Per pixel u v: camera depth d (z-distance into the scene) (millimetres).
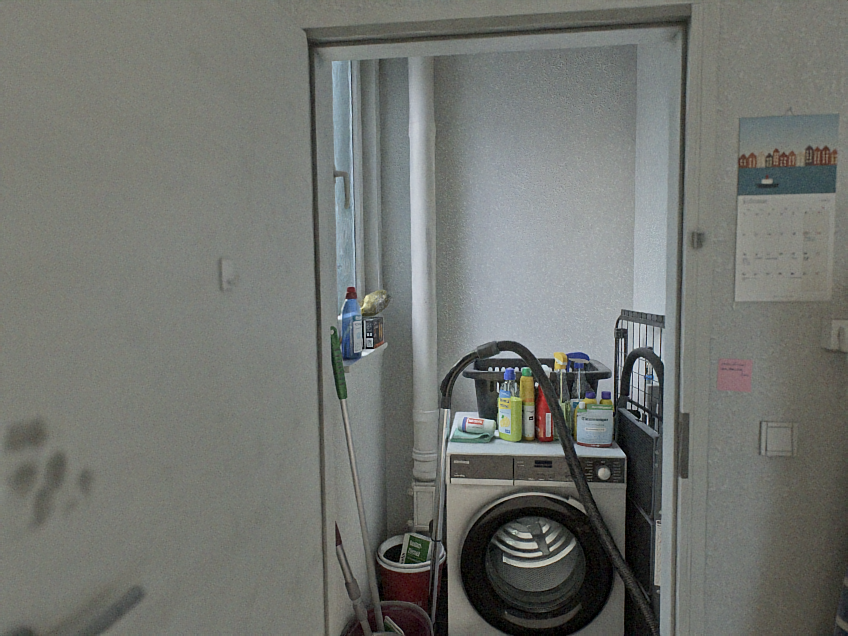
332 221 1788
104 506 724
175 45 862
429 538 2442
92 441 704
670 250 1433
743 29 1286
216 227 971
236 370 1036
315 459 1402
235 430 1033
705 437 1347
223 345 993
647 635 1752
